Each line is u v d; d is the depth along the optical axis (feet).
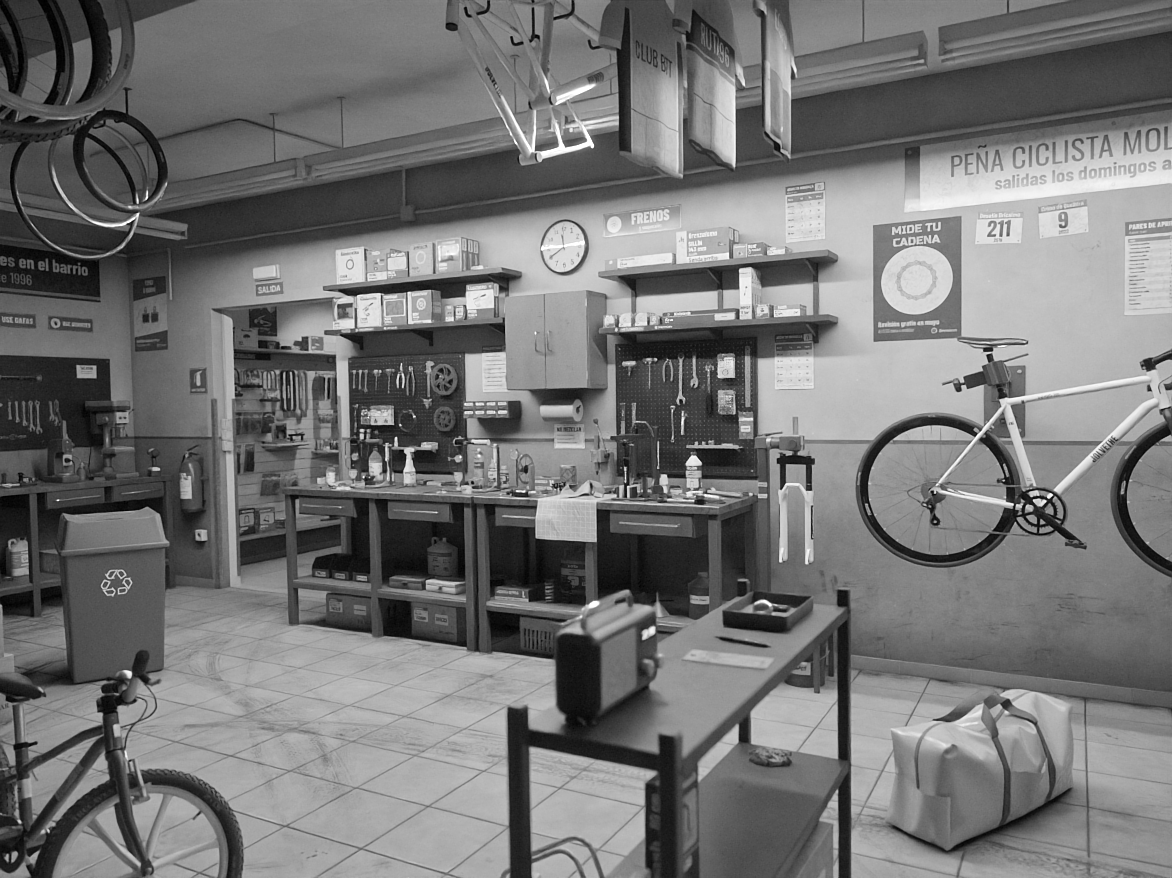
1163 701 13.269
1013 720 10.190
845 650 7.590
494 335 18.752
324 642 17.749
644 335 17.097
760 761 7.550
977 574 14.446
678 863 4.354
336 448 30.765
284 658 16.662
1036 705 10.432
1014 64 13.878
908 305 14.773
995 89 14.021
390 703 14.033
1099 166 13.384
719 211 16.273
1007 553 14.221
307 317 30.149
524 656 16.533
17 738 8.366
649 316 16.463
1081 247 13.550
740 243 16.109
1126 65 13.174
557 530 15.698
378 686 14.898
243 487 27.796
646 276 16.717
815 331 15.391
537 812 10.201
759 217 15.921
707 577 15.179
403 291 19.869
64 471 22.942
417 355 19.674
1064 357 13.721
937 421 12.699
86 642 15.282
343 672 15.718
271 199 21.708
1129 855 9.032
